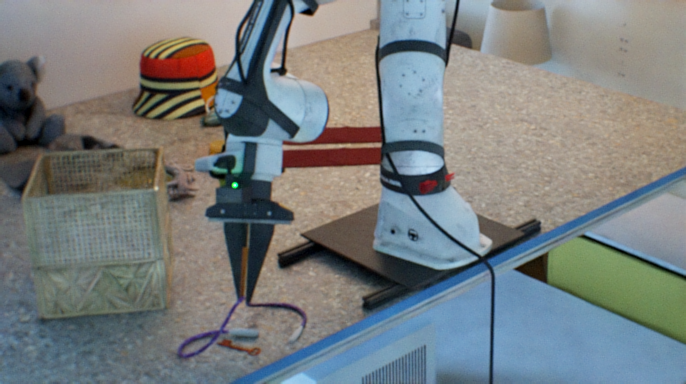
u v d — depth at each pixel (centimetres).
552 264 341.7
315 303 192.4
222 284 198.3
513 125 272.1
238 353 177.7
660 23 340.9
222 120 167.8
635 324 311.8
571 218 224.2
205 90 278.4
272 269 203.6
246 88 164.6
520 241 214.7
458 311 317.6
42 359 175.7
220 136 264.0
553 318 314.4
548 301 323.2
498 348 299.8
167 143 259.7
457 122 273.7
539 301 323.1
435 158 201.9
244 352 178.0
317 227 213.5
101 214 201.5
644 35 346.3
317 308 190.8
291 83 172.5
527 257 217.9
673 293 311.2
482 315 315.7
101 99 287.2
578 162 251.0
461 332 307.2
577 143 261.6
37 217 180.4
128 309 189.0
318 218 223.4
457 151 256.5
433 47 188.6
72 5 276.9
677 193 353.4
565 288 340.5
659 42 343.0
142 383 169.8
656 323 318.5
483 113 279.7
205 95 278.2
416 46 187.1
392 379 260.1
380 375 256.6
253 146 177.2
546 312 317.4
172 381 170.4
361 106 283.8
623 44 352.9
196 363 175.0
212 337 182.0
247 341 181.0
